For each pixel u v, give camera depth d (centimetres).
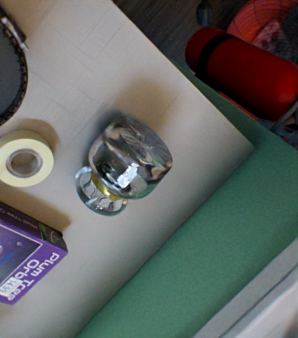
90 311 54.6
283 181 45.9
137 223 48.5
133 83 37.2
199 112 42.5
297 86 57.3
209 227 50.3
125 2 120.4
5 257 38.5
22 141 34.0
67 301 51.4
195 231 51.6
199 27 135.2
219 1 132.9
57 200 41.4
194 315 45.8
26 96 33.8
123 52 35.1
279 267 30.3
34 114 35.0
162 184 46.4
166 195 47.7
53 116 35.8
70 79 34.5
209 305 45.0
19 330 50.7
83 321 55.2
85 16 32.0
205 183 49.3
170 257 52.5
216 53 71.3
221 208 50.4
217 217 50.2
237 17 116.3
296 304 30.4
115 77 36.1
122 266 52.0
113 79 36.2
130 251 50.9
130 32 34.3
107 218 45.9
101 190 36.4
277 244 42.7
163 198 47.8
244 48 67.5
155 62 36.9
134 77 36.9
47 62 32.9
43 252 40.0
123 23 33.6
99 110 37.4
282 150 48.1
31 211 40.9
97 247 48.0
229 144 47.1
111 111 38.0
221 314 31.8
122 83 36.8
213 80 72.9
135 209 46.9
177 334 46.2
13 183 36.0
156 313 49.8
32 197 40.0
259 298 30.3
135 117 39.5
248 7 108.1
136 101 38.5
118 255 50.4
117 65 35.6
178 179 47.0
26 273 40.8
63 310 52.1
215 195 52.2
